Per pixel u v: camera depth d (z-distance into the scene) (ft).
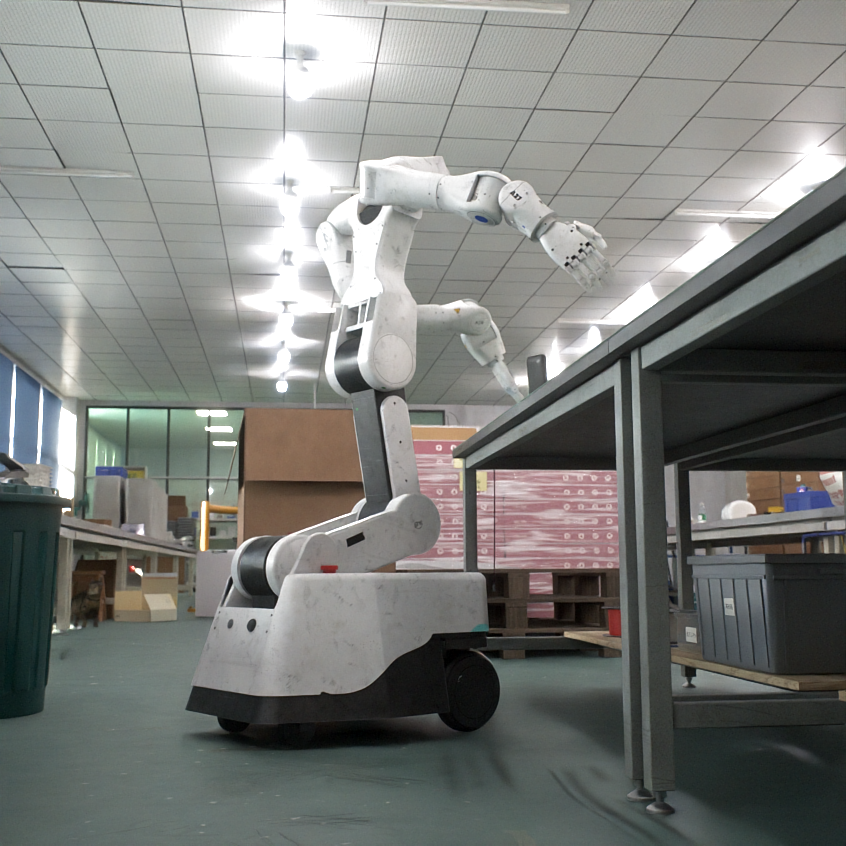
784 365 6.170
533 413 8.646
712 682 12.425
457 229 35.722
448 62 23.984
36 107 26.174
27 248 37.538
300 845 5.144
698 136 28.173
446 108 26.368
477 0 21.335
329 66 24.137
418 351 55.578
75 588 29.692
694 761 7.327
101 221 34.693
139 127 27.385
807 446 11.103
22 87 25.091
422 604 8.474
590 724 9.110
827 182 3.749
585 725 9.054
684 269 40.664
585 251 7.509
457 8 21.327
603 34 22.773
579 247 7.514
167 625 26.550
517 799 6.147
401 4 21.191
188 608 38.928
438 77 24.712
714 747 7.897
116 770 7.124
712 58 23.872
